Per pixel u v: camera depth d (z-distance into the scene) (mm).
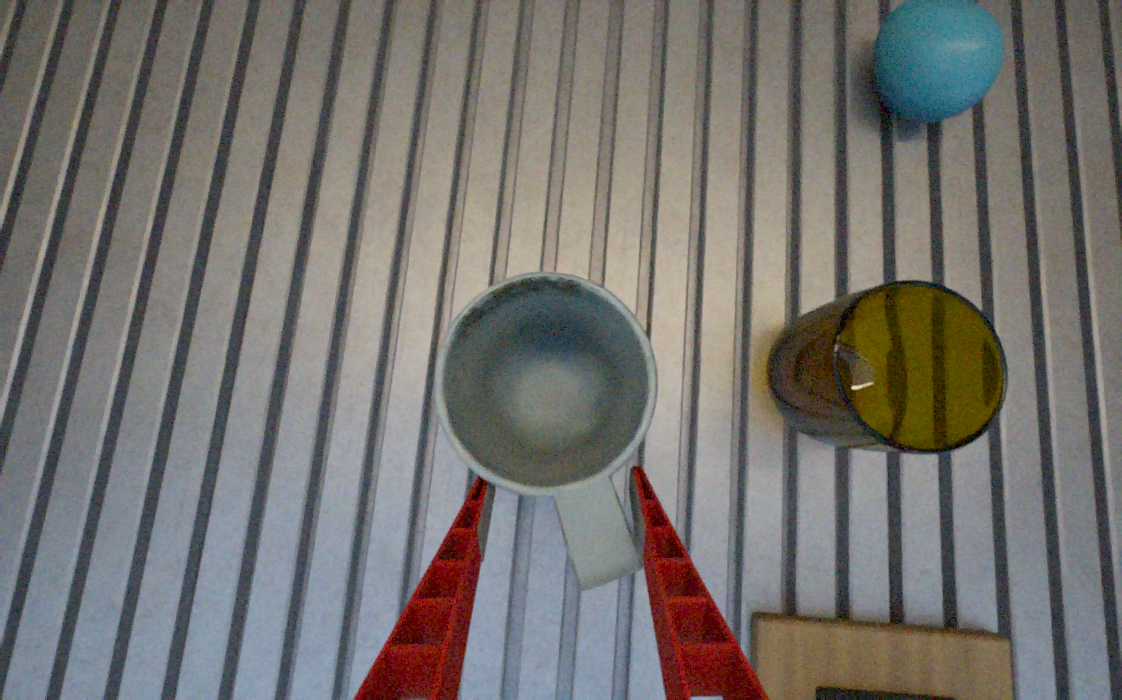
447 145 297
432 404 285
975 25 247
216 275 282
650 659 254
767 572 262
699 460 270
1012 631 260
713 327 282
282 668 255
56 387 271
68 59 302
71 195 297
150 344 276
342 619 256
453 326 179
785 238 291
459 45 307
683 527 276
